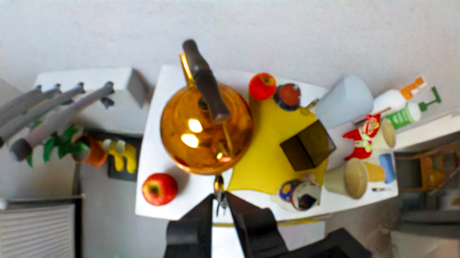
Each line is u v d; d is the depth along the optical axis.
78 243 0.737
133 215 0.922
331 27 0.259
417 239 0.769
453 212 0.607
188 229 0.078
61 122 0.197
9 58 0.197
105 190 0.926
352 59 0.333
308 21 0.257
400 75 0.338
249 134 0.267
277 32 0.296
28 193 0.429
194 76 0.151
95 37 0.265
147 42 0.315
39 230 0.400
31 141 0.132
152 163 0.297
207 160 0.236
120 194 0.945
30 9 0.122
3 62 0.194
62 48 0.262
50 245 0.441
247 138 0.263
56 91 0.312
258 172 0.329
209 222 0.122
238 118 0.248
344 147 0.392
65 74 0.337
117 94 0.388
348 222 1.171
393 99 0.274
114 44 0.301
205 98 0.148
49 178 0.606
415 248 0.767
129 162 0.972
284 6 0.233
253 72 0.437
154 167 0.296
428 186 0.956
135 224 0.905
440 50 0.194
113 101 0.421
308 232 0.487
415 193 1.210
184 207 0.284
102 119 0.805
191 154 0.230
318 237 0.486
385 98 0.292
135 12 0.231
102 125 0.919
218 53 0.367
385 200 1.318
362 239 1.138
